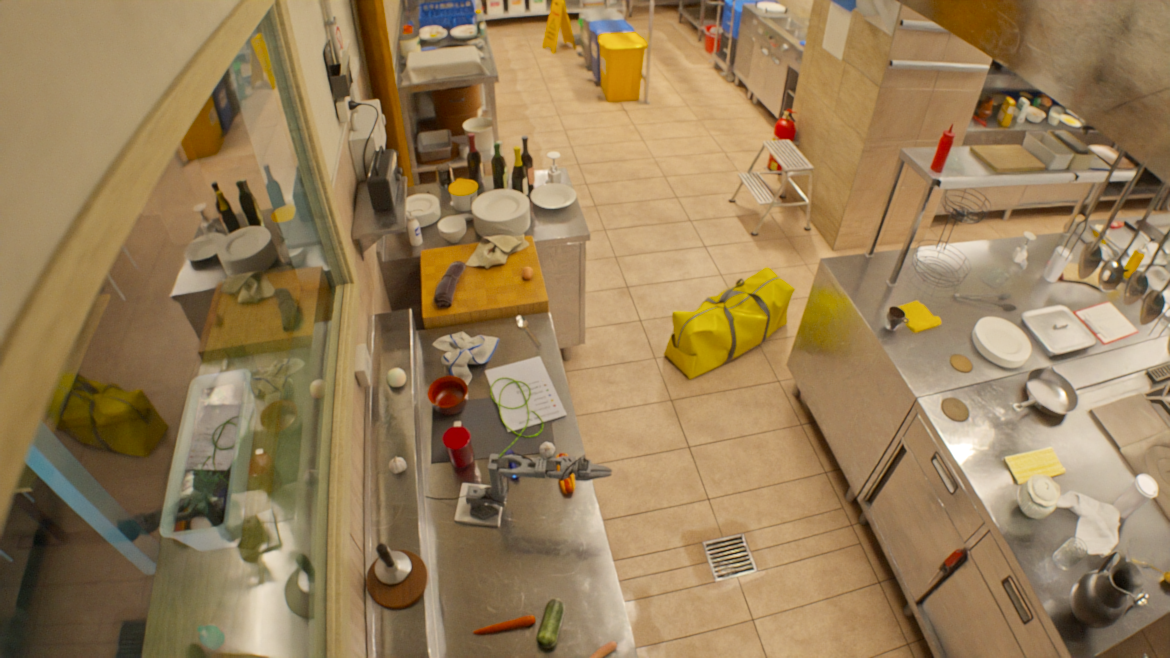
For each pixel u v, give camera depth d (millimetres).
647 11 8066
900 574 2446
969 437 2111
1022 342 2378
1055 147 2470
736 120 5701
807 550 2744
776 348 3640
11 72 472
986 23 1472
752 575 2666
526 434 2128
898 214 4185
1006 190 4400
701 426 3246
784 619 2517
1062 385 2256
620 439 3188
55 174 553
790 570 2677
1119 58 1100
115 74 680
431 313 2469
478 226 2849
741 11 5746
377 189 2232
